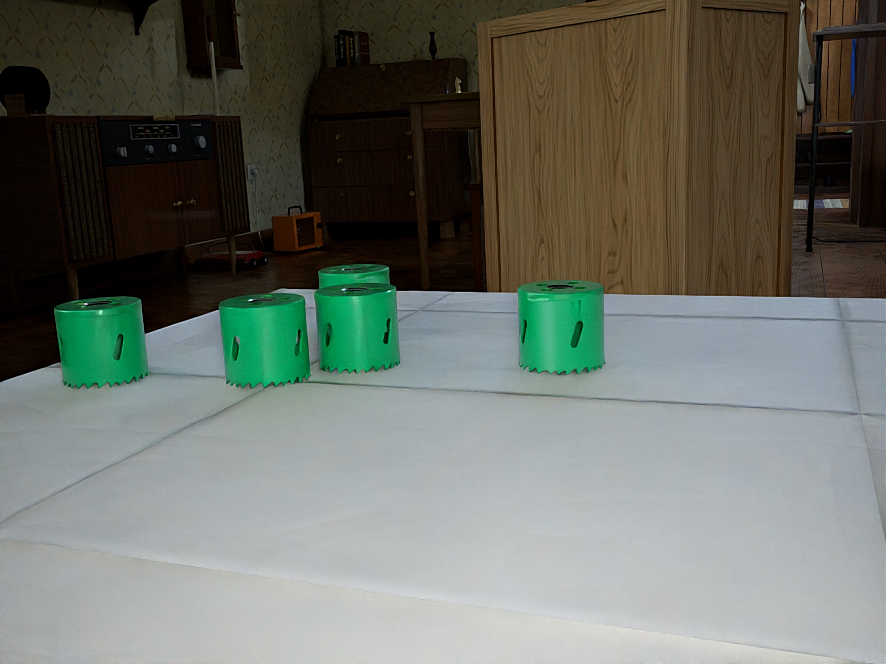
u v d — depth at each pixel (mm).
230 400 500
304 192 5889
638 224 1987
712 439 402
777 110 2043
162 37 4538
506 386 501
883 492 337
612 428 423
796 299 699
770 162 2054
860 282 3450
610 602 269
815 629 249
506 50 2210
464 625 260
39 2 3802
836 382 478
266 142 5451
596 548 303
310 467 391
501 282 2365
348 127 5617
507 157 2270
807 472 359
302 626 264
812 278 3584
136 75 4370
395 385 514
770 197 2073
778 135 2059
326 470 387
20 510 360
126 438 443
